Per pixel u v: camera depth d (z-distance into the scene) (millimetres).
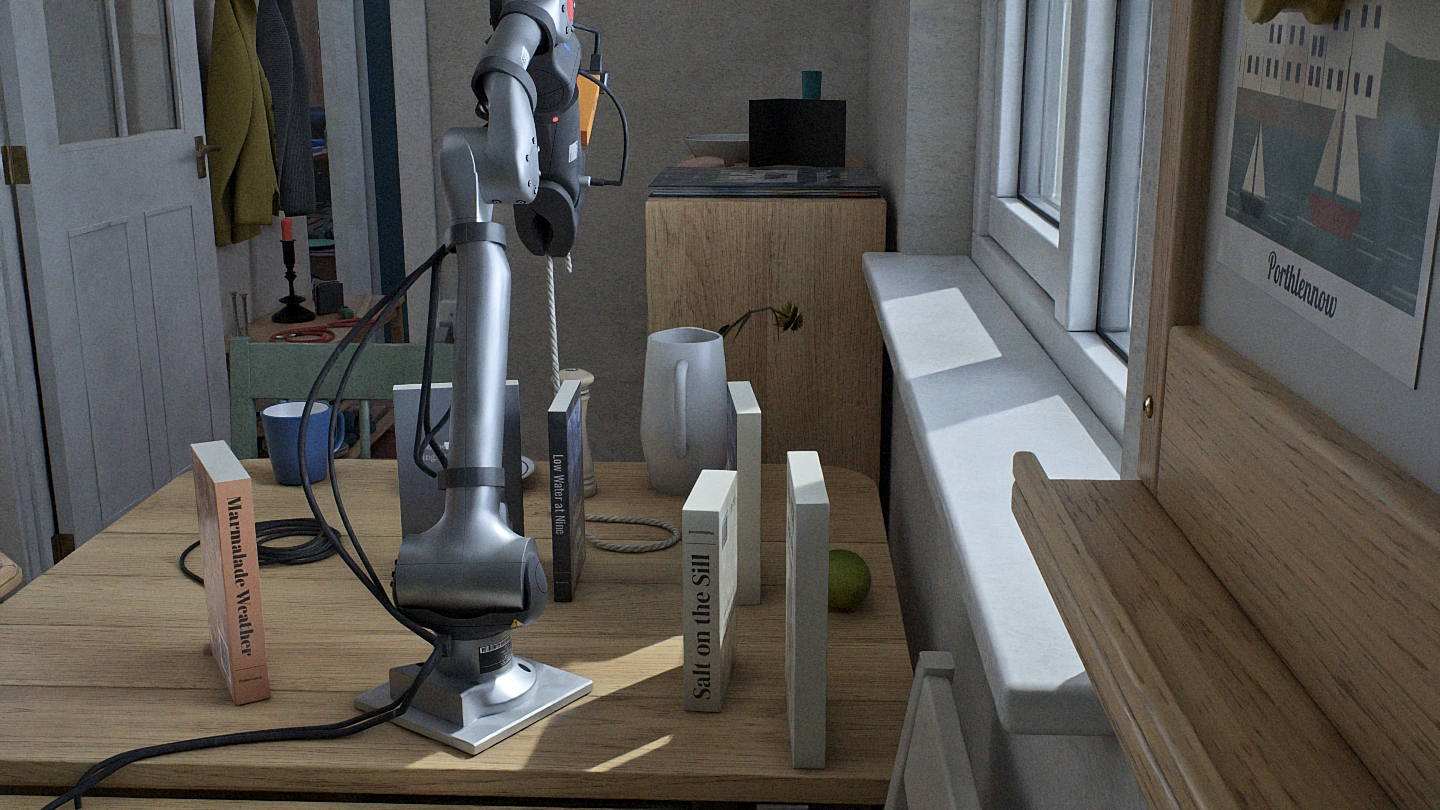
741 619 1383
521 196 1210
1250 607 384
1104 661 365
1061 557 419
